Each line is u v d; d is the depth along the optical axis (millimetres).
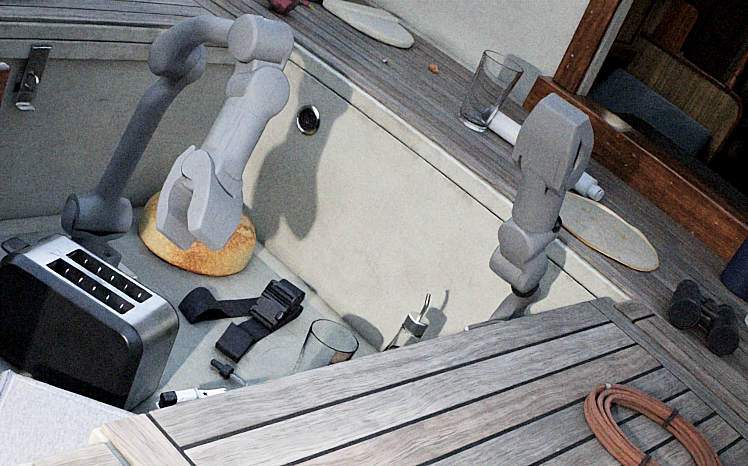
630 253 1771
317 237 2090
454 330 1901
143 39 1784
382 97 1910
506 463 1103
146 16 1798
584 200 1897
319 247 2092
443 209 1854
